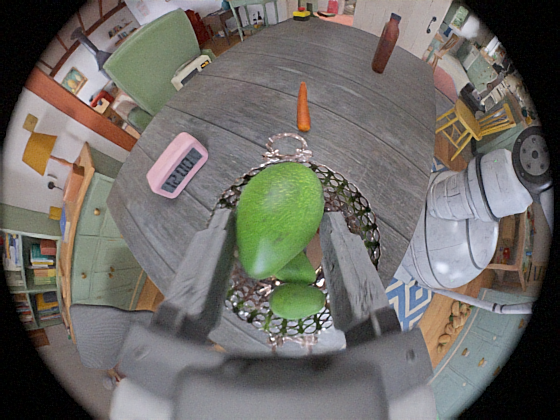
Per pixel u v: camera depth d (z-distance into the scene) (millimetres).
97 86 1694
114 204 342
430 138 267
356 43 365
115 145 686
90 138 482
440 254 312
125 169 359
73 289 357
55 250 329
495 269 486
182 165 271
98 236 526
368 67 330
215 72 387
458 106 584
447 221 301
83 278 421
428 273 359
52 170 288
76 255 388
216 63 402
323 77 331
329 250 88
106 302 653
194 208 300
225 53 413
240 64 380
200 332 51
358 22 787
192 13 1042
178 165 263
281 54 372
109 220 578
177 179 282
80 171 354
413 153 267
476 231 215
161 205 313
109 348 328
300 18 424
